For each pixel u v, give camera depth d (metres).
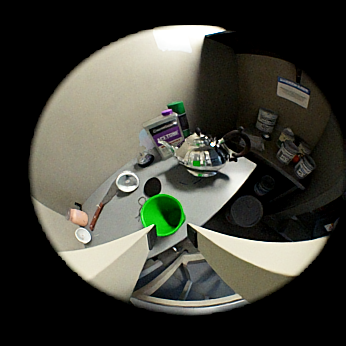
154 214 0.180
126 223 0.231
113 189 0.324
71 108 0.090
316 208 0.140
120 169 0.404
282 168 0.358
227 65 0.311
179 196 0.268
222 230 0.834
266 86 0.346
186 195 0.266
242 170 0.280
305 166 0.232
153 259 0.633
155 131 0.265
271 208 0.628
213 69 0.315
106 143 0.301
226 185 0.261
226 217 0.879
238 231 0.781
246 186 0.857
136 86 0.224
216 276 0.329
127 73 0.153
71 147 0.176
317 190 0.157
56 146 0.104
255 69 0.263
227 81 0.441
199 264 0.441
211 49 0.161
